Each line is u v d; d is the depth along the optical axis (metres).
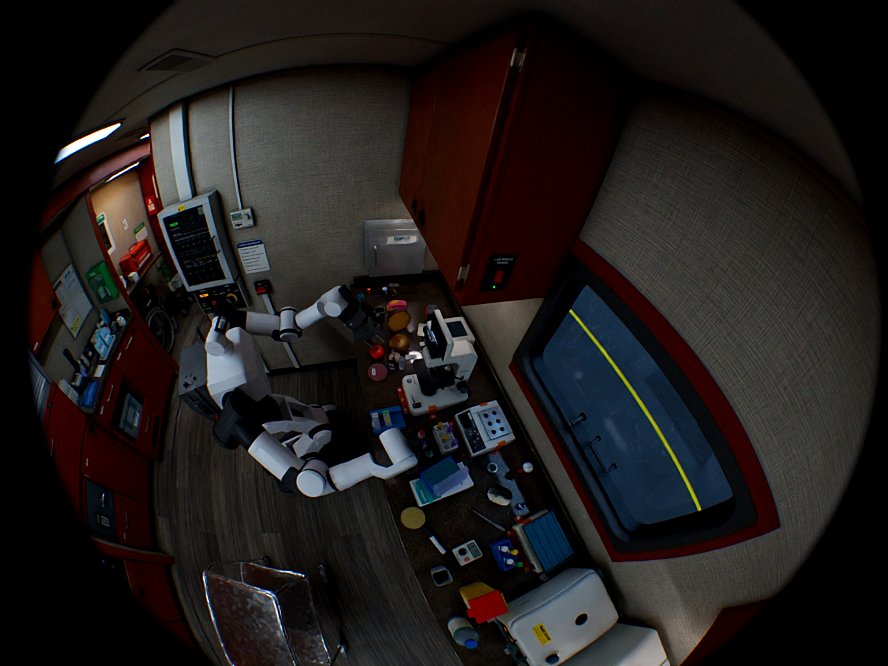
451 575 0.527
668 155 0.310
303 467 0.505
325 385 1.868
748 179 0.166
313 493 0.448
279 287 1.290
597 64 0.255
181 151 0.455
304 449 1.151
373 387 1.031
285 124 0.700
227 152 0.638
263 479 1.167
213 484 0.948
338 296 0.823
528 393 0.915
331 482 0.499
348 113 0.792
